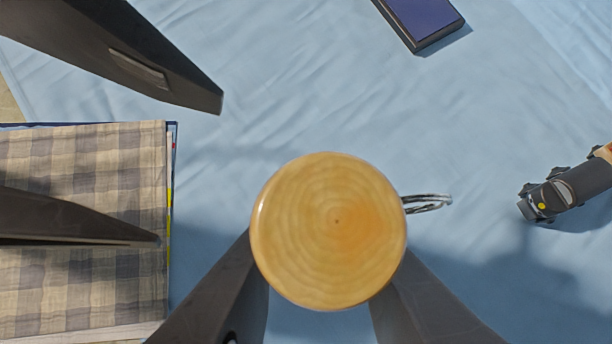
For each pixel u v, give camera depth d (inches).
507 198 13.67
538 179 13.93
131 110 13.92
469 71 15.04
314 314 12.28
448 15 15.10
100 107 13.89
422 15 15.04
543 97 14.88
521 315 12.58
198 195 13.17
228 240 12.80
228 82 14.41
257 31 15.09
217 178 13.37
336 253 2.45
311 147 13.85
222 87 14.34
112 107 13.91
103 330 11.82
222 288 2.76
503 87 14.91
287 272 2.40
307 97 14.40
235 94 14.29
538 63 15.29
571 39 15.68
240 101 14.22
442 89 14.76
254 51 14.83
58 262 12.26
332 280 2.43
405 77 14.83
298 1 15.57
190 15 15.14
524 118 14.58
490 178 13.85
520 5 16.03
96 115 13.80
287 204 2.45
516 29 15.69
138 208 12.82
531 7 16.03
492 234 13.28
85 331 11.79
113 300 12.00
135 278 12.20
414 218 13.31
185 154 13.55
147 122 13.69
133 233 2.94
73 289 12.05
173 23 15.00
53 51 4.11
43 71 14.17
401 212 2.54
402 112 14.41
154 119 13.86
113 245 3.19
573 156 14.24
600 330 12.57
